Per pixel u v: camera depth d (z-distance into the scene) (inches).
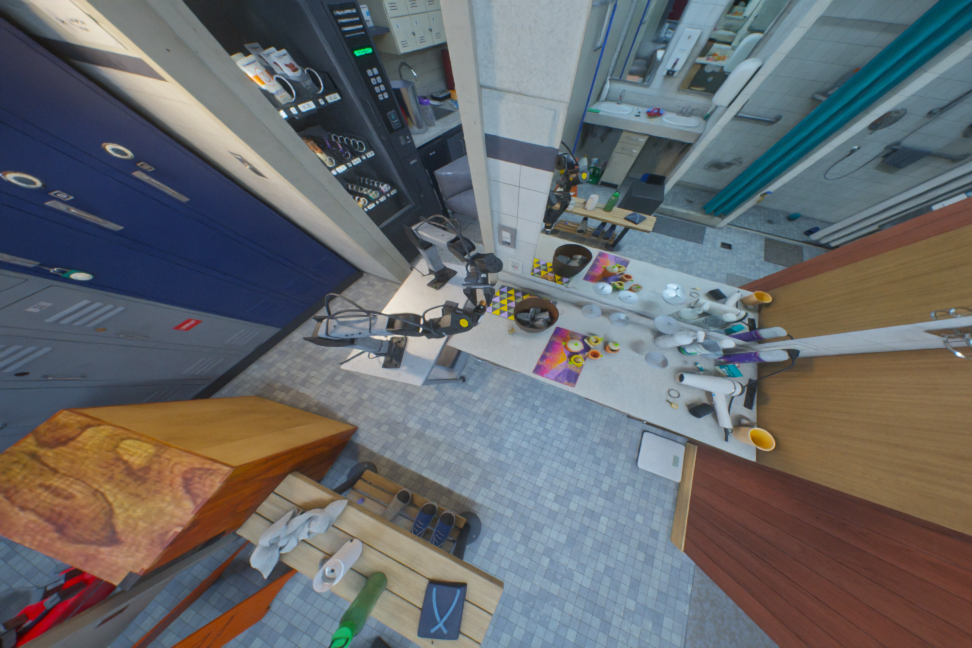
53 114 27.49
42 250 31.13
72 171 30.12
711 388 31.51
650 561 46.74
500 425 58.63
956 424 18.41
